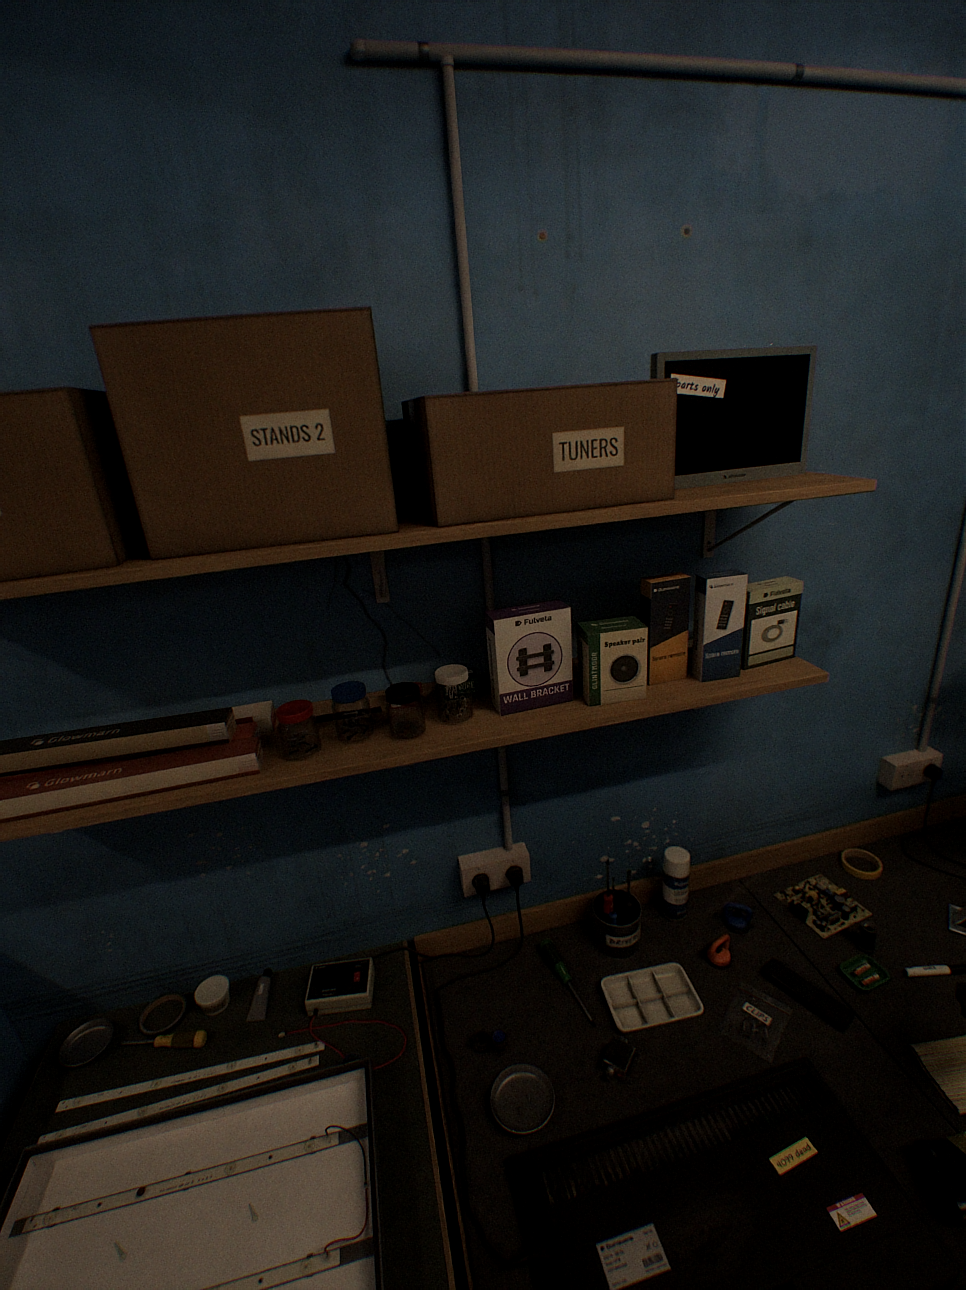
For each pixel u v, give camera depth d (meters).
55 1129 0.968
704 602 0.980
